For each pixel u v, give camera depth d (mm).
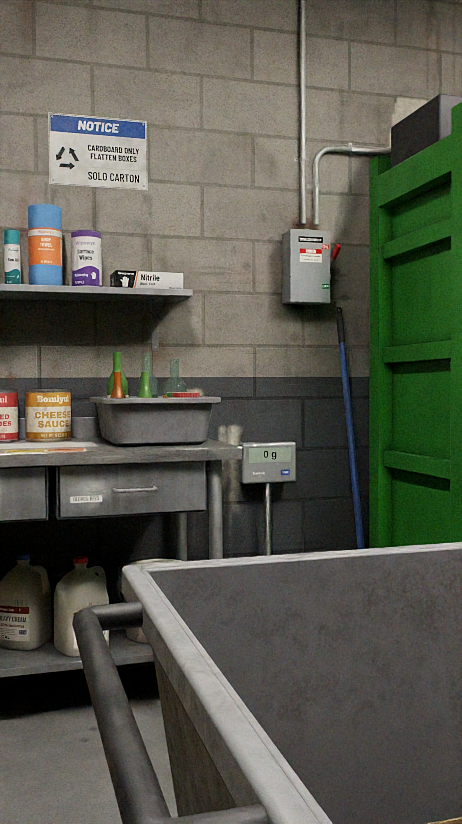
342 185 3016
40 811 1895
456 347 2411
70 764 2131
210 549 2318
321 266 2891
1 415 2504
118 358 2642
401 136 2829
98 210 2760
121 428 2292
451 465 2450
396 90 3068
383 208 2915
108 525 2804
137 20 2777
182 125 2834
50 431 2545
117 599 2821
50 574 2752
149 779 431
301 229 2865
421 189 2654
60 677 2773
